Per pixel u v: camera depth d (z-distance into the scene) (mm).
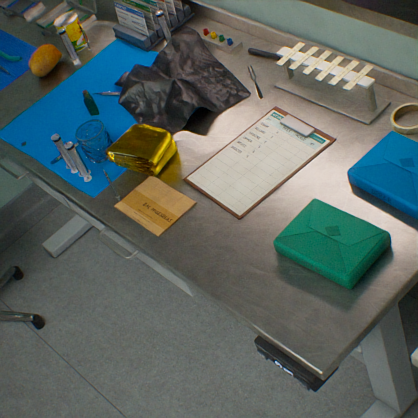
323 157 2033
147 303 3088
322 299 1751
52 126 2432
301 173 2018
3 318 3142
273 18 2467
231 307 1804
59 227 3504
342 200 1922
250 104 2247
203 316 2974
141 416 2764
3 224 3560
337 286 1762
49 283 3300
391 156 1909
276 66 2327
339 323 1698
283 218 1936
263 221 1947
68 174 2264
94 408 2838
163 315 3028
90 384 2911
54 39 2761
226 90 2301
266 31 2394
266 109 2215
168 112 2303
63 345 3065
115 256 3298
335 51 2224
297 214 1880
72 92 2522
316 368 1643
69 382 2943
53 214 3571
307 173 2012
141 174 2180
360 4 1722
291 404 2638
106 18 2757
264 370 2751
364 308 1706
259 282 1829
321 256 1776
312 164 2028
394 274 1741
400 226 1823
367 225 1794
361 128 2064
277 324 1740
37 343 3107
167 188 2109
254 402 2680
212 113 2267
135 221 2068
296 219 1866
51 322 3158
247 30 2467
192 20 2603
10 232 3571
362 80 2032
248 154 2111
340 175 1977
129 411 2791
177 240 1984
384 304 1699
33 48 2756
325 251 1783
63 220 3527
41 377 2993
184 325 2970
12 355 3101
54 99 2524
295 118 2139
